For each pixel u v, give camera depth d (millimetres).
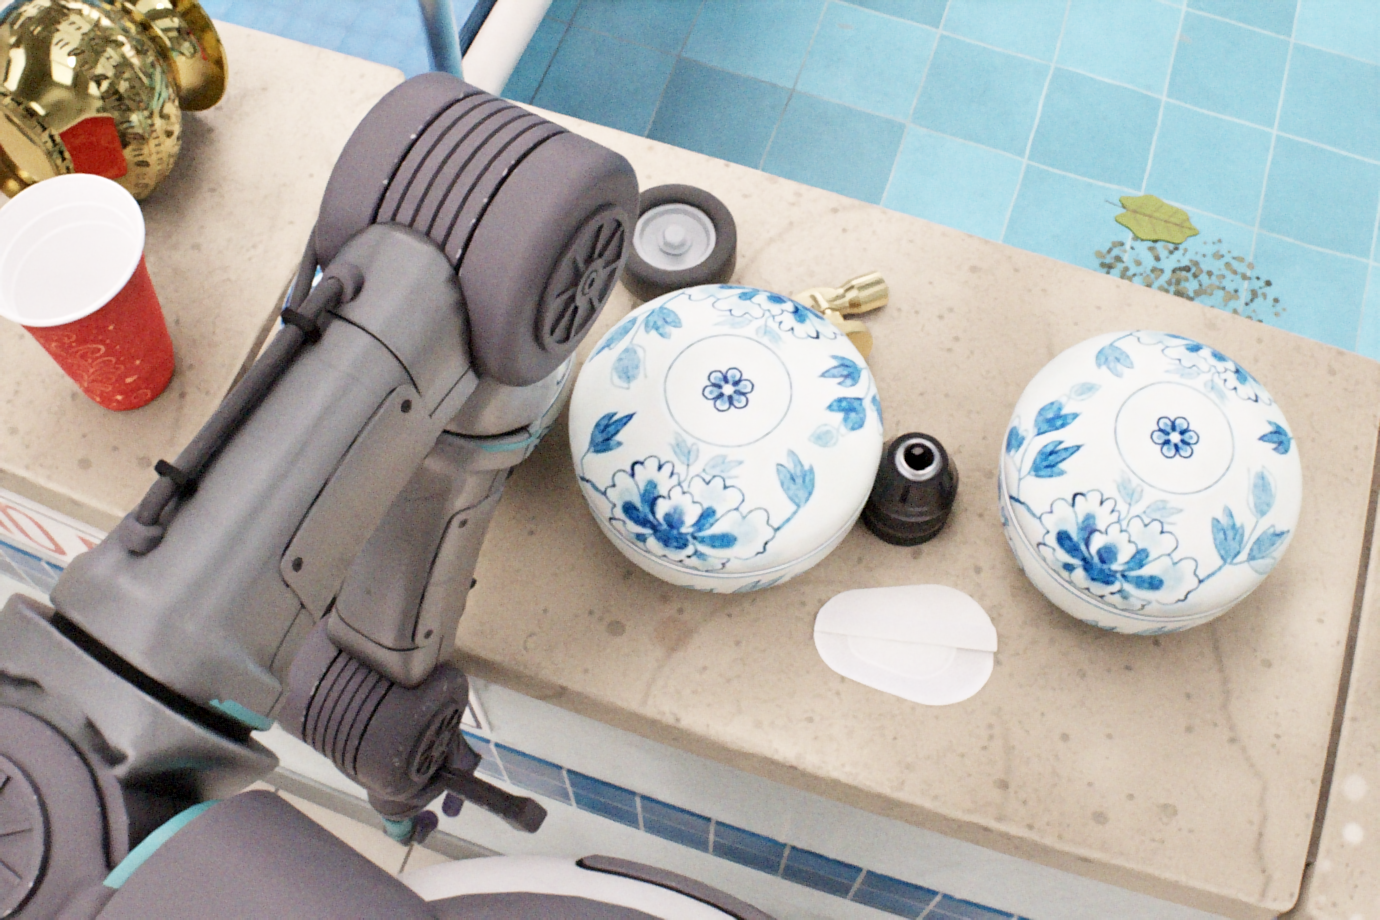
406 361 452
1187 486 606
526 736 884
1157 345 651
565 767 918
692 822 919
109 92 697
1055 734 654
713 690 662
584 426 633
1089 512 610
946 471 662
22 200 657
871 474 633
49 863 367
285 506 425
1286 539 617
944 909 909
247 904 361
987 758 648
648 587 686
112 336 660
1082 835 631
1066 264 780
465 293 464
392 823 697
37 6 697
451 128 476
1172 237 943
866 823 795
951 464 670
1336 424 735
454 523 549
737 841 924
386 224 466
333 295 449
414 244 462
